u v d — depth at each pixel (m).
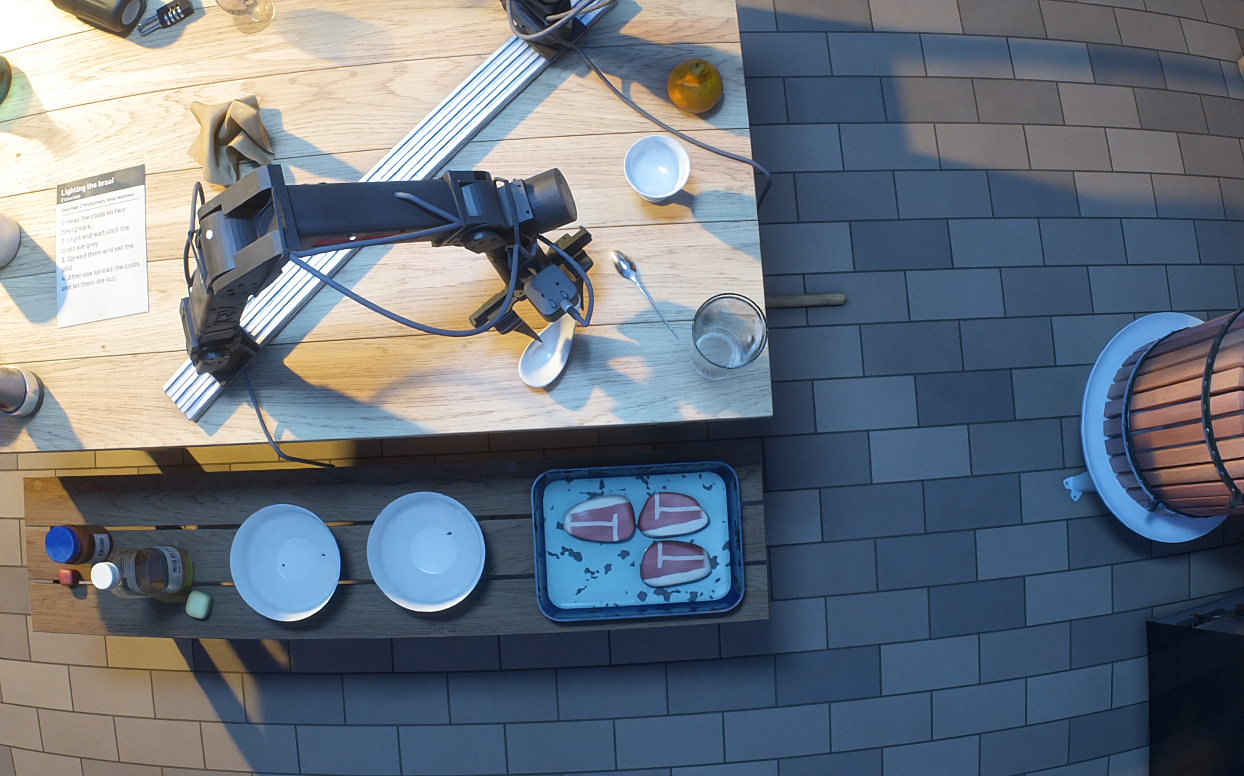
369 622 1.526
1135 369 1.739
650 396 1.301
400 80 1.349
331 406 1.301
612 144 1.338
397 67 1.352
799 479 2.006
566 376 1.304
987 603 1.975
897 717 1.951
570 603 1.528
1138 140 2.085
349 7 1.363
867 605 1.977
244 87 1.351
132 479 1.550
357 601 1.529
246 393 1.303
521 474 1.550
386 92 1.348
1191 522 1.804
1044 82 2.099
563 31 1.293
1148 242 2.058
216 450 2.016
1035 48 2.109
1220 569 1.976
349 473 1.551
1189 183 2.075
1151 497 1.713
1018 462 2.007
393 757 1.947
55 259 1.325
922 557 1.987
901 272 2.051
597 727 1.953
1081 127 2.088
